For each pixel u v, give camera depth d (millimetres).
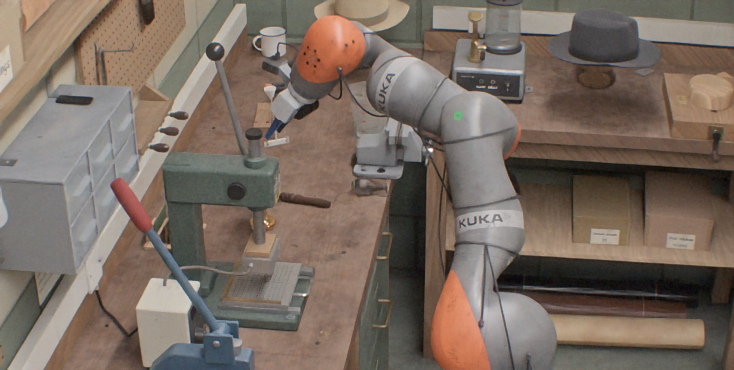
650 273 4488
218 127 3683
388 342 4001
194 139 3617
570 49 3583
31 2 2000
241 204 2721
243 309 2801
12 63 1879
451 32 4119
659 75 3976
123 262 3042
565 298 4276
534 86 3904
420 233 4550
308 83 2715
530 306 2386
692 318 4313
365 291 2960
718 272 4327
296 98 2774
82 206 2345
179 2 3390
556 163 4325
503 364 2355
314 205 3270
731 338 3940
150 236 2191
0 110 1787
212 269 2701
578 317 4154
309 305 2870
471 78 3759
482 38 4113
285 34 4238
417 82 2533
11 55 1873
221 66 2682
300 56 2696
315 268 3006
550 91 3870
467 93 2449
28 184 2239
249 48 4207
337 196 3310
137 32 3041
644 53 3582
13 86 1859
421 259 4604
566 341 4144
